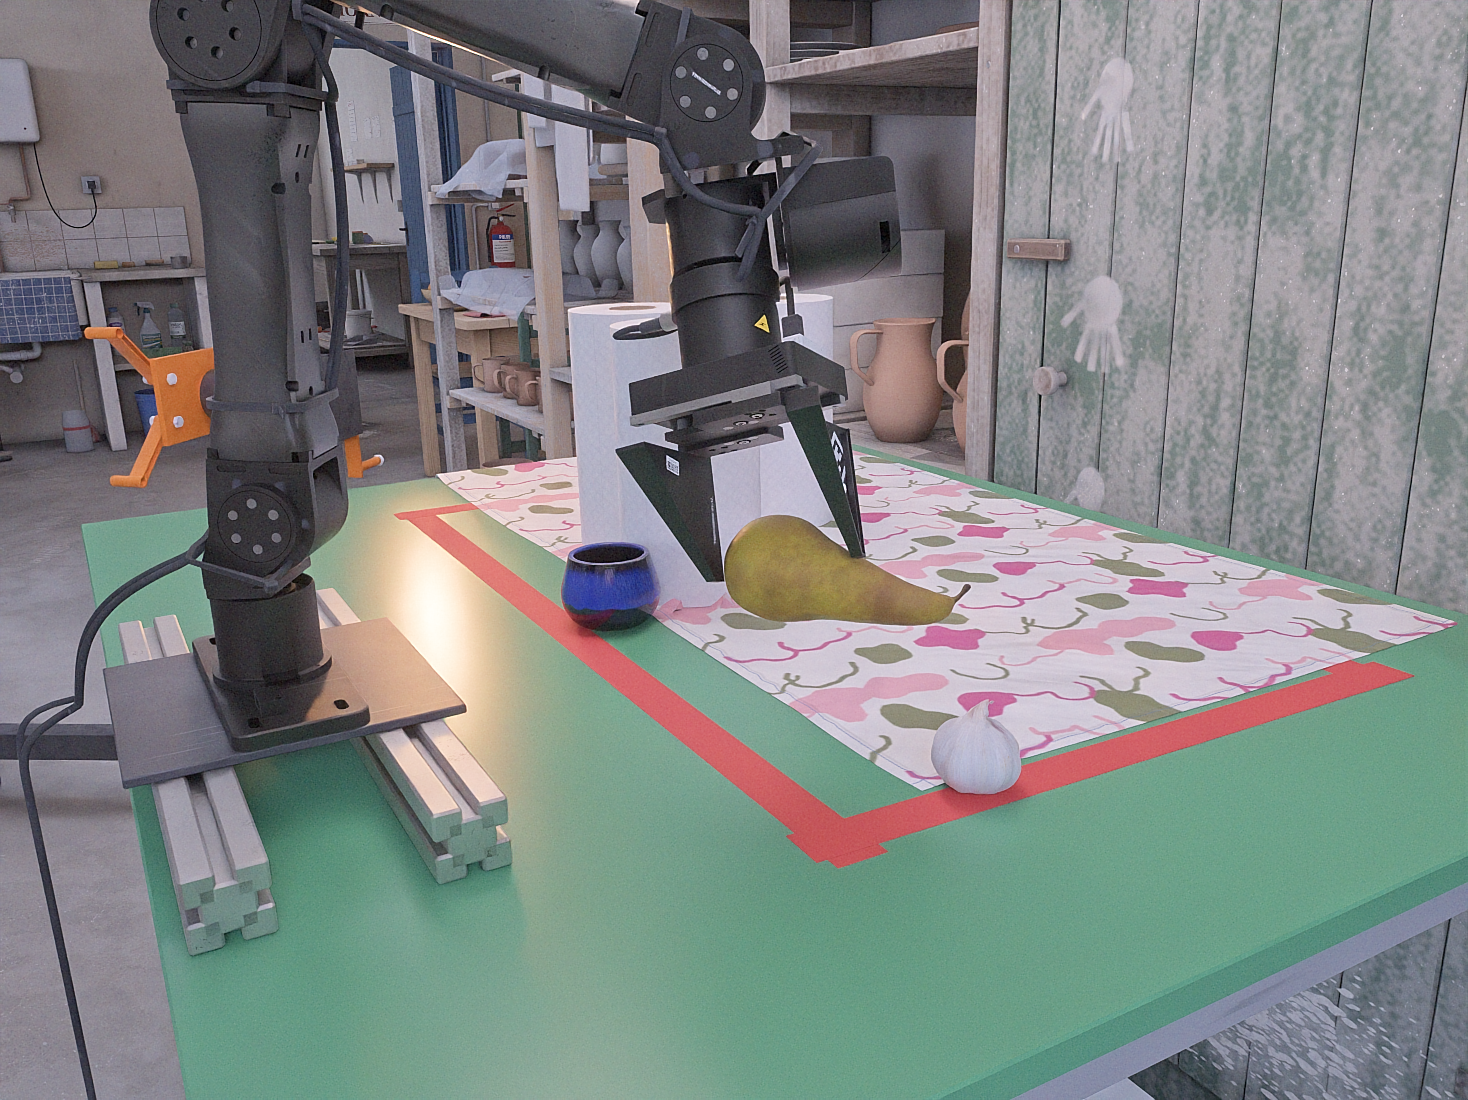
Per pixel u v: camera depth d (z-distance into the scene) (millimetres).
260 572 701
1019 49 1430
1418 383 1078
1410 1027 1187
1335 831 650
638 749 768
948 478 1462
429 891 616
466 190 3411
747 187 656
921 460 1834
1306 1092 1308
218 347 678
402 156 8052
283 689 729
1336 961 607
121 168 6383
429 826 615
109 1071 1726
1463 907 659
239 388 682
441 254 3629
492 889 616
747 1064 488
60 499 5162
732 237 646
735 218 648
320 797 716
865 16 2475
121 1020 1834
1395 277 1080
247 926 575
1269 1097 1353
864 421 2155
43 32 6079
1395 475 1110
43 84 6130
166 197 6517
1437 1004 1158
